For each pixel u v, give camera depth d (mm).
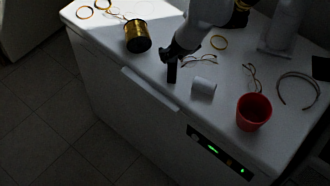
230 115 1156
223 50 1296
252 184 1230
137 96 1419
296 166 1572
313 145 1478
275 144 1103
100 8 1395
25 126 2065
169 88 1209
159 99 1206
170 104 1196
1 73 2260
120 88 1491
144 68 1252
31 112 2114
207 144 1253
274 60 1274
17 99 2160
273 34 1234
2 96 2170
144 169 1934
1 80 2232
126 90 1458
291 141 1109
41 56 2333
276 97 1193
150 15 1385
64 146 2001
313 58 1270
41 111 2117
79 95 2178
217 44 1311
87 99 2163
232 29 1350
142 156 1973
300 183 1614
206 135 1219
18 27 2108
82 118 2095
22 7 2046
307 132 1128
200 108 1169
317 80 1230
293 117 1153
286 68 1256
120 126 1879
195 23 878
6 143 2008
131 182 1895
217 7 811
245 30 1348
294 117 1153
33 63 2302
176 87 1211
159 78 1230
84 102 2152
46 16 2237
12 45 2153
